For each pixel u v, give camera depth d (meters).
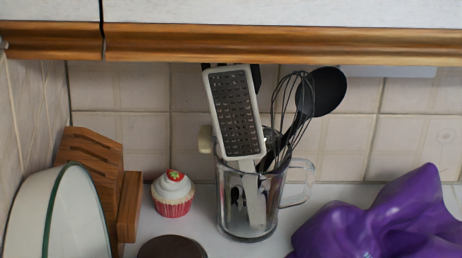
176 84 1.155
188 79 1.151
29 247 0.718
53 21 0.728
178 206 1.189
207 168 1.260
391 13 0.742
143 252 0.914
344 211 1.147
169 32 0.737
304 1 0.729
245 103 1.039
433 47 0.783
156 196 1.190
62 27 0.727
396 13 0.742
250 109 1.045
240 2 0.726
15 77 0.786
